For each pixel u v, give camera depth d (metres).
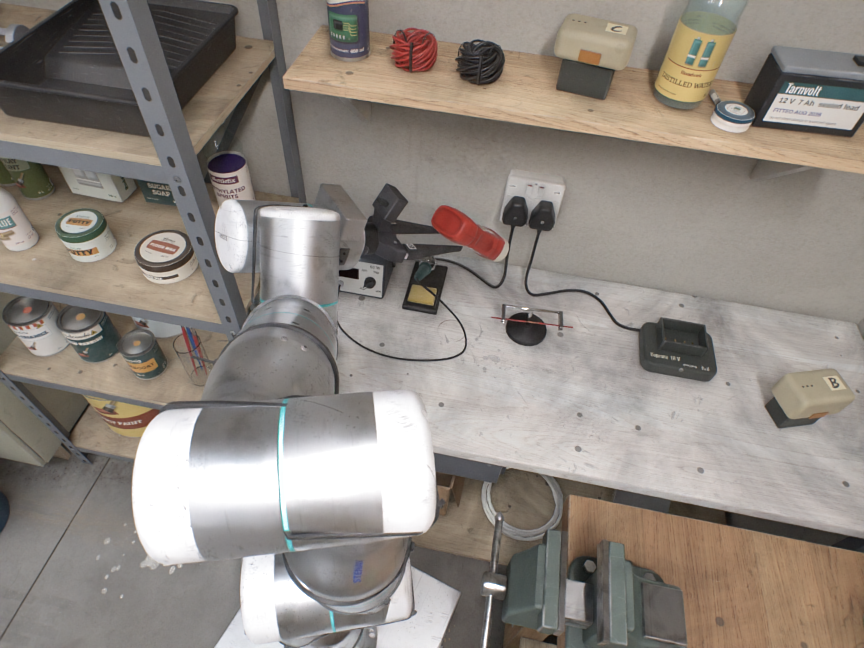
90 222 1.123
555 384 1.133
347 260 0.824
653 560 0.883
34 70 0.882
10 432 1.619
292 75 0.873
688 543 0.902
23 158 0.840
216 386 0.412
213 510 0.320
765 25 0.873
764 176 0.996
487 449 1.035
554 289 1.302
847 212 1.088
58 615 1.591
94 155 0.809
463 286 1.294
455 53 0.946
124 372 1.455
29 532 1.730
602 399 1.116
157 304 1.087
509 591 0.766
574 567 0.854
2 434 1.612
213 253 0.919
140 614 1.602
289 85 0.878
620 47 0.795
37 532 1.731
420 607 1.021
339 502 0.329
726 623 0.830
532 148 1.113
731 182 1.087
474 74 0.867
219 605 1.627
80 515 1.770
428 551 1.751
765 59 0.910
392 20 0.976
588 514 0.925
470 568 1.725
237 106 1.154
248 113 1.178
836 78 0.773
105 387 1.424
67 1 1.065
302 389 0.438
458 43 0.970
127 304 1.091
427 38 0.897
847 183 1.043
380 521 0.338
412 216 1.308
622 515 0.926
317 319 0.569
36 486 1.822
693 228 1.184
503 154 1.136
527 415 1.085
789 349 1.221
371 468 0.331
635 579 0.769
